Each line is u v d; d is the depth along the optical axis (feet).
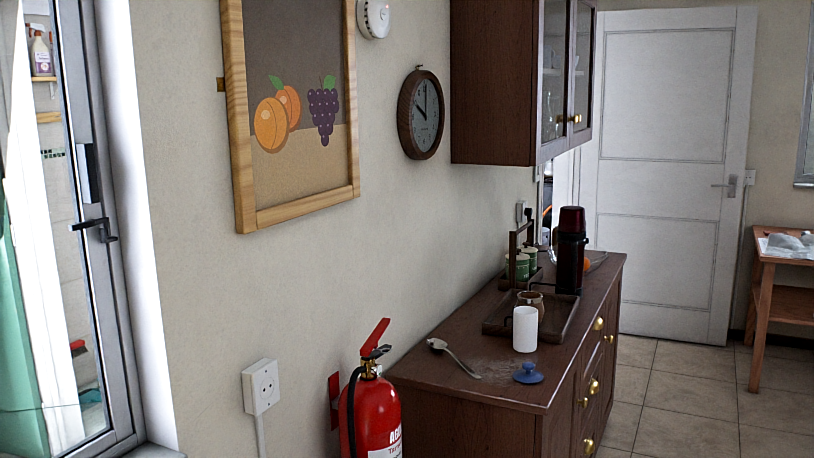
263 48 3.651
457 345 6.007
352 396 4.337
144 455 3.292
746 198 11.966
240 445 3.813
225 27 3.344
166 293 3.184
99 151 3.023
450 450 5.356
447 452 5.375
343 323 4.825
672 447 8.927
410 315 5.944
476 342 6.067
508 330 6.151
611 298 8.357
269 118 3.760
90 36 2.916
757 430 9.265
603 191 12.609
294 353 4.262
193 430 3.435
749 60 11.002
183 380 3.339
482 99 6.218
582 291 7.230
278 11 3.744
